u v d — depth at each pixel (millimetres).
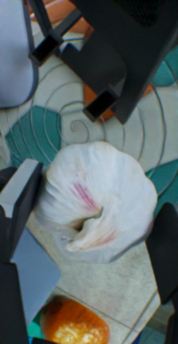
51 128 175
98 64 124
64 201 80
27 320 231
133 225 81
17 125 192
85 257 93
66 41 129
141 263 203
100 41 116
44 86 157
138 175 81
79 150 86
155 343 1673
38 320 375
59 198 81
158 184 151
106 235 74
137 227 82
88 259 95
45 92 159
